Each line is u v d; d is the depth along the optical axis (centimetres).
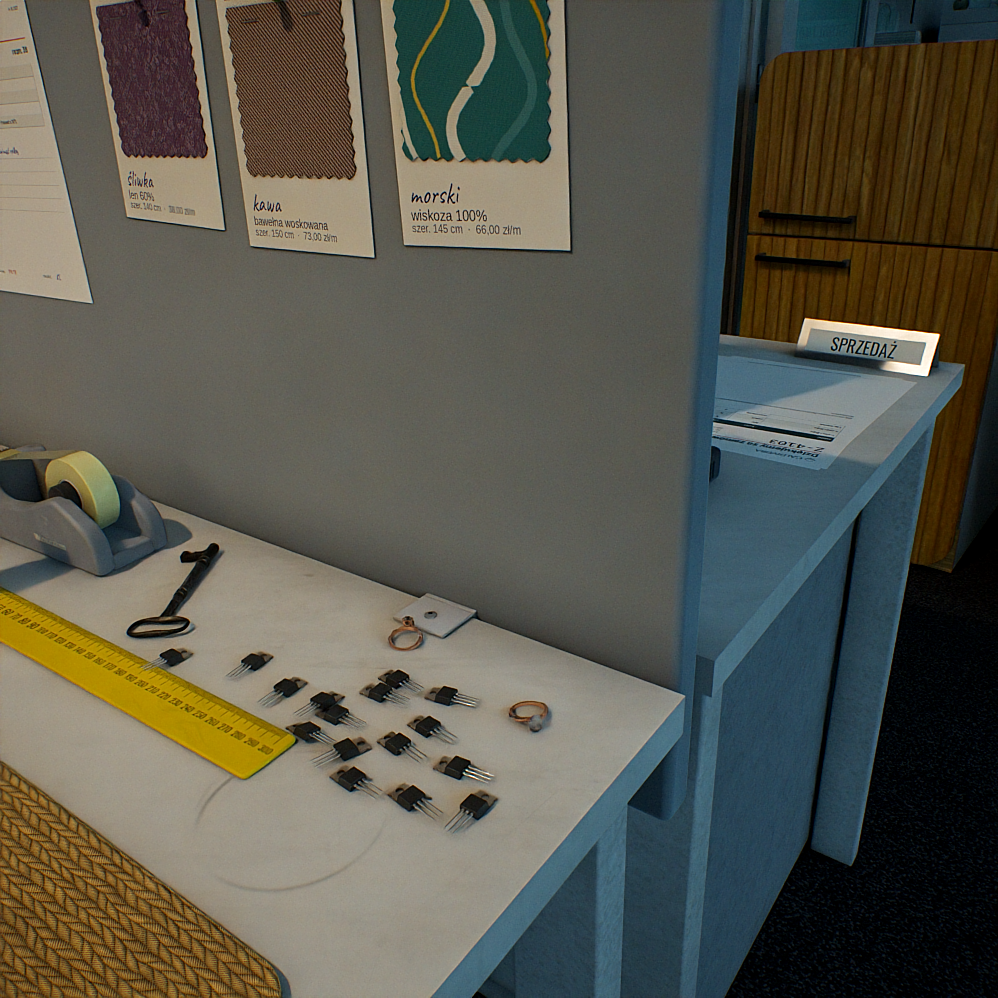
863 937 117.7
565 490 47.1
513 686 47.8
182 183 56.6
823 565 100.6
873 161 181.7
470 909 34.6
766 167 196.1
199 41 51.3
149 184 58.7
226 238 56.2
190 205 56.9
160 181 57.9
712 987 101.6
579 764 42.0
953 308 181.4
